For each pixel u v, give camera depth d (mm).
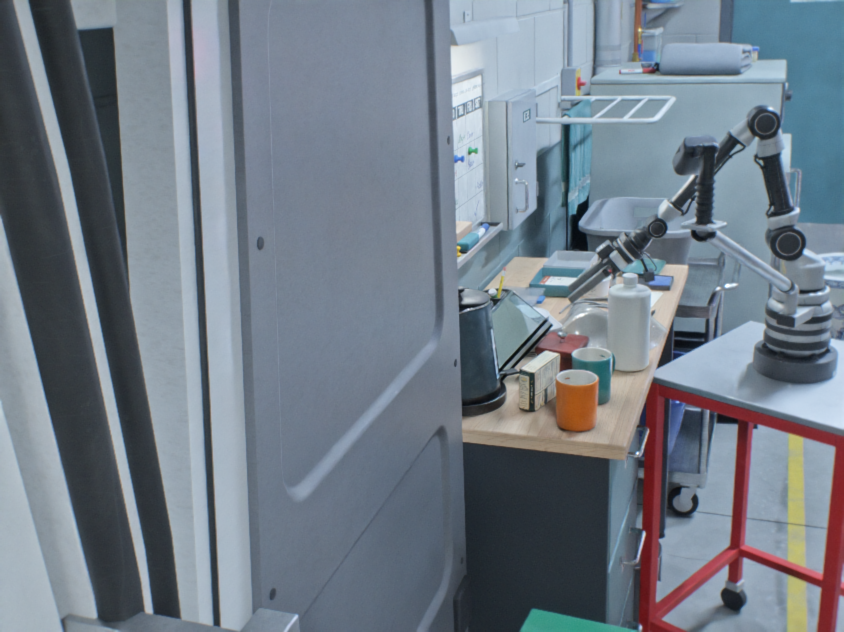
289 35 1061
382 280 1378
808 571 2587
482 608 2040
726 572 2956
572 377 1916
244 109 959
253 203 988
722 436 3812
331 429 1240
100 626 692
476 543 1996
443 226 1599
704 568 2620
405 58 1409
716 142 1766
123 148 887
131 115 878
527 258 3037
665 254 3058
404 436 1480
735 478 2658
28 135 510
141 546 744
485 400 1975
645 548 2366
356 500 1309
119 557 671
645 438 2048
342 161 1218
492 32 2265
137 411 679
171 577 765
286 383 1109
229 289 978
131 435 687
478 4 2544
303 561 1159
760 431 3840
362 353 1323
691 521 3236
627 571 2225
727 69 3554
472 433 1908
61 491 642
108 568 671
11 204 526
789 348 2153
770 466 3569
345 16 1199
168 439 933
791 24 5369
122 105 878
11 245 544
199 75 901
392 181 1390
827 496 3352
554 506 1910
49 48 539
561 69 3545
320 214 1167
